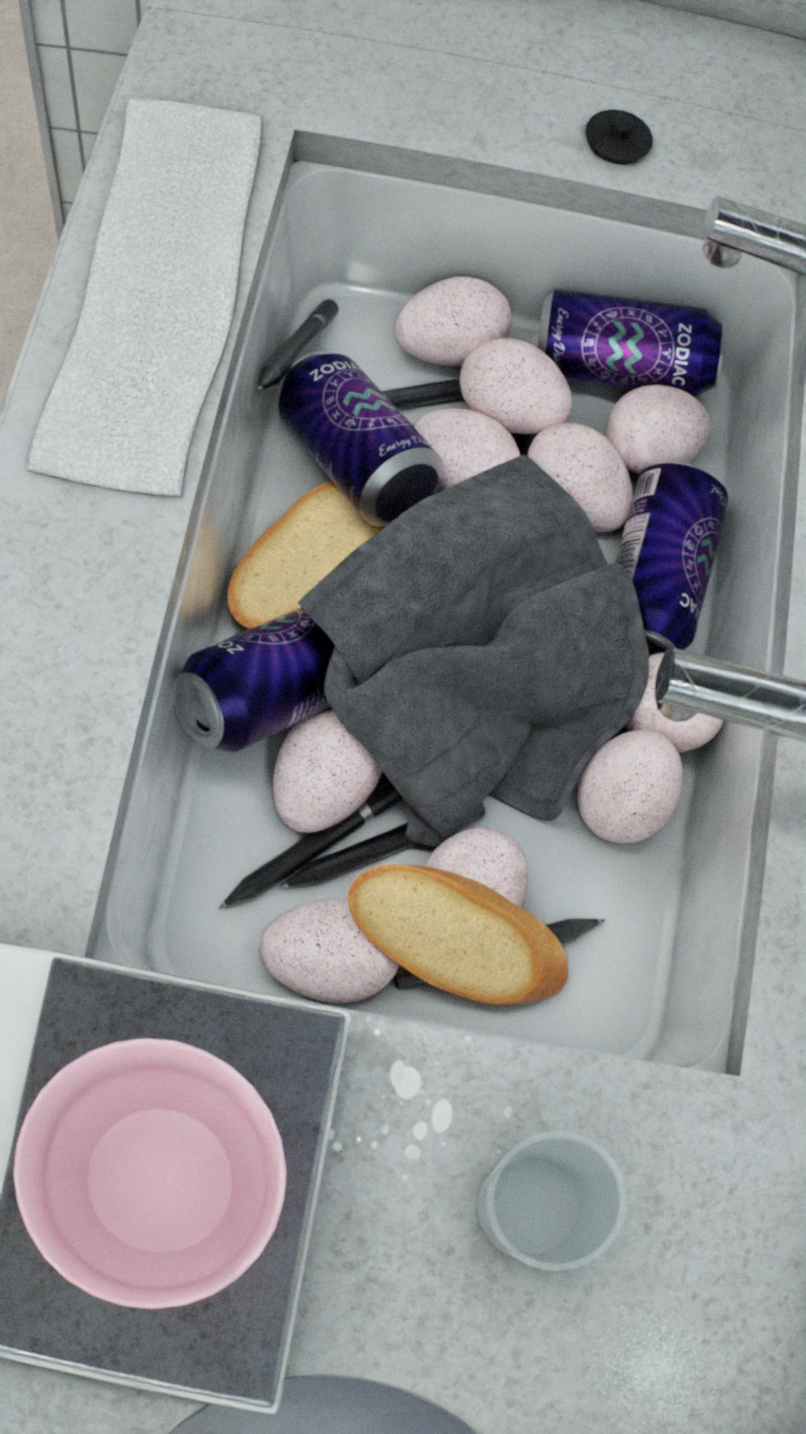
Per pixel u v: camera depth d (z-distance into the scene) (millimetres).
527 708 927
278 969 873
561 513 954
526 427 996
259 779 950
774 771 824
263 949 880
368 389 967
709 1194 748
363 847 927
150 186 912
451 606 914
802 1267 738
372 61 965
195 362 873
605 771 907
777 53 998
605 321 1004
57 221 1377
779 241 753
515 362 983
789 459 915
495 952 872
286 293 1017
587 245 995
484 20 985
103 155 924
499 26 984
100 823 787
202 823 938
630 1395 712
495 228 996
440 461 953
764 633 893
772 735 843
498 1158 747
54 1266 598
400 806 951
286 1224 676
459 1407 705
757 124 973
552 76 972
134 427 857
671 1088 764
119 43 1146
